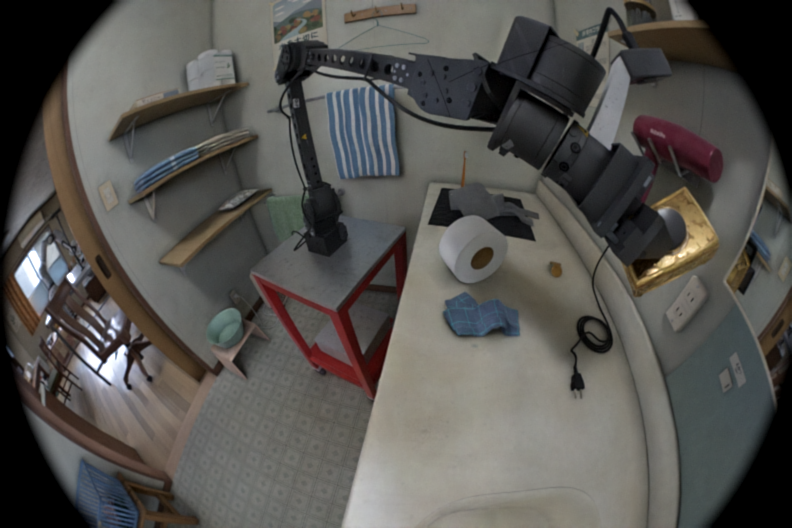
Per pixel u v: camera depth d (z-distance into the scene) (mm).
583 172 121
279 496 624
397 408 313
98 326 656
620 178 97
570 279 499
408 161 972
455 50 588
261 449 792
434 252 598
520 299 462
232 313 1108
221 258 1122
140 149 444
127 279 512
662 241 89
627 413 230
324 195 547
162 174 499
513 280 507
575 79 82
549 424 263
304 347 940
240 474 664
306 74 362
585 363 328
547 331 394
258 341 1289
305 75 363
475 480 221
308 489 676
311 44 260
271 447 809
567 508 171
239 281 1294
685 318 166
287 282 585
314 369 1126
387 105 734
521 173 892
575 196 145
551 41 73
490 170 921
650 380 223
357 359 687
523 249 599
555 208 729
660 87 125
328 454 818
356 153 893
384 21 528
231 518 458
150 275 646
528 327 407
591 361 328
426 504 201
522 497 194
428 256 586
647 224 88
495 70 122
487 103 154
